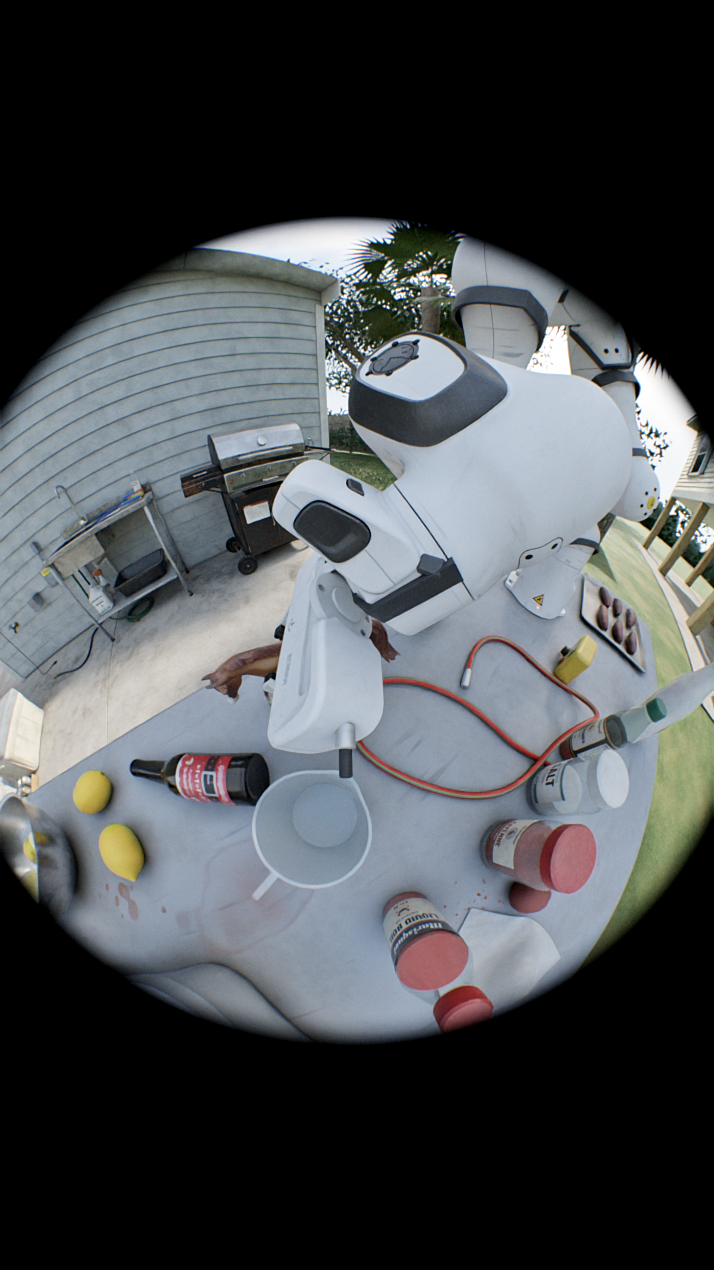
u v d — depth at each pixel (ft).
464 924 0.346
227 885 0.467
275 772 0.798
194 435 3.909
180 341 1.856
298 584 0.729
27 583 2.473
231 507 4.532
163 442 3.517
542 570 1.223
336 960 0.291
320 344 3.561
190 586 5.681
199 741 0.858
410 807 0.701
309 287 1.893
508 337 0.228
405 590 0.321
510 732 0.858
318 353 3.780
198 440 4.064
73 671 3.592
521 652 1.138
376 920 0.409
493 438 0.204
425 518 0.282
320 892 0.489
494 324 0.212
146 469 3.669
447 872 0.511
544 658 1.120
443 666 1.124
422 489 0.286
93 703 3.113
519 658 1.132
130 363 1.556
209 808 0.668
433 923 0.273
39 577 2.741
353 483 0.318
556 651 1.149
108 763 0.696
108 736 2.725
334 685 0.354
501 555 0.281
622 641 1.160
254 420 4.561
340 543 0.304
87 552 2.889
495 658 1.142
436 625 1.314
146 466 3.622
